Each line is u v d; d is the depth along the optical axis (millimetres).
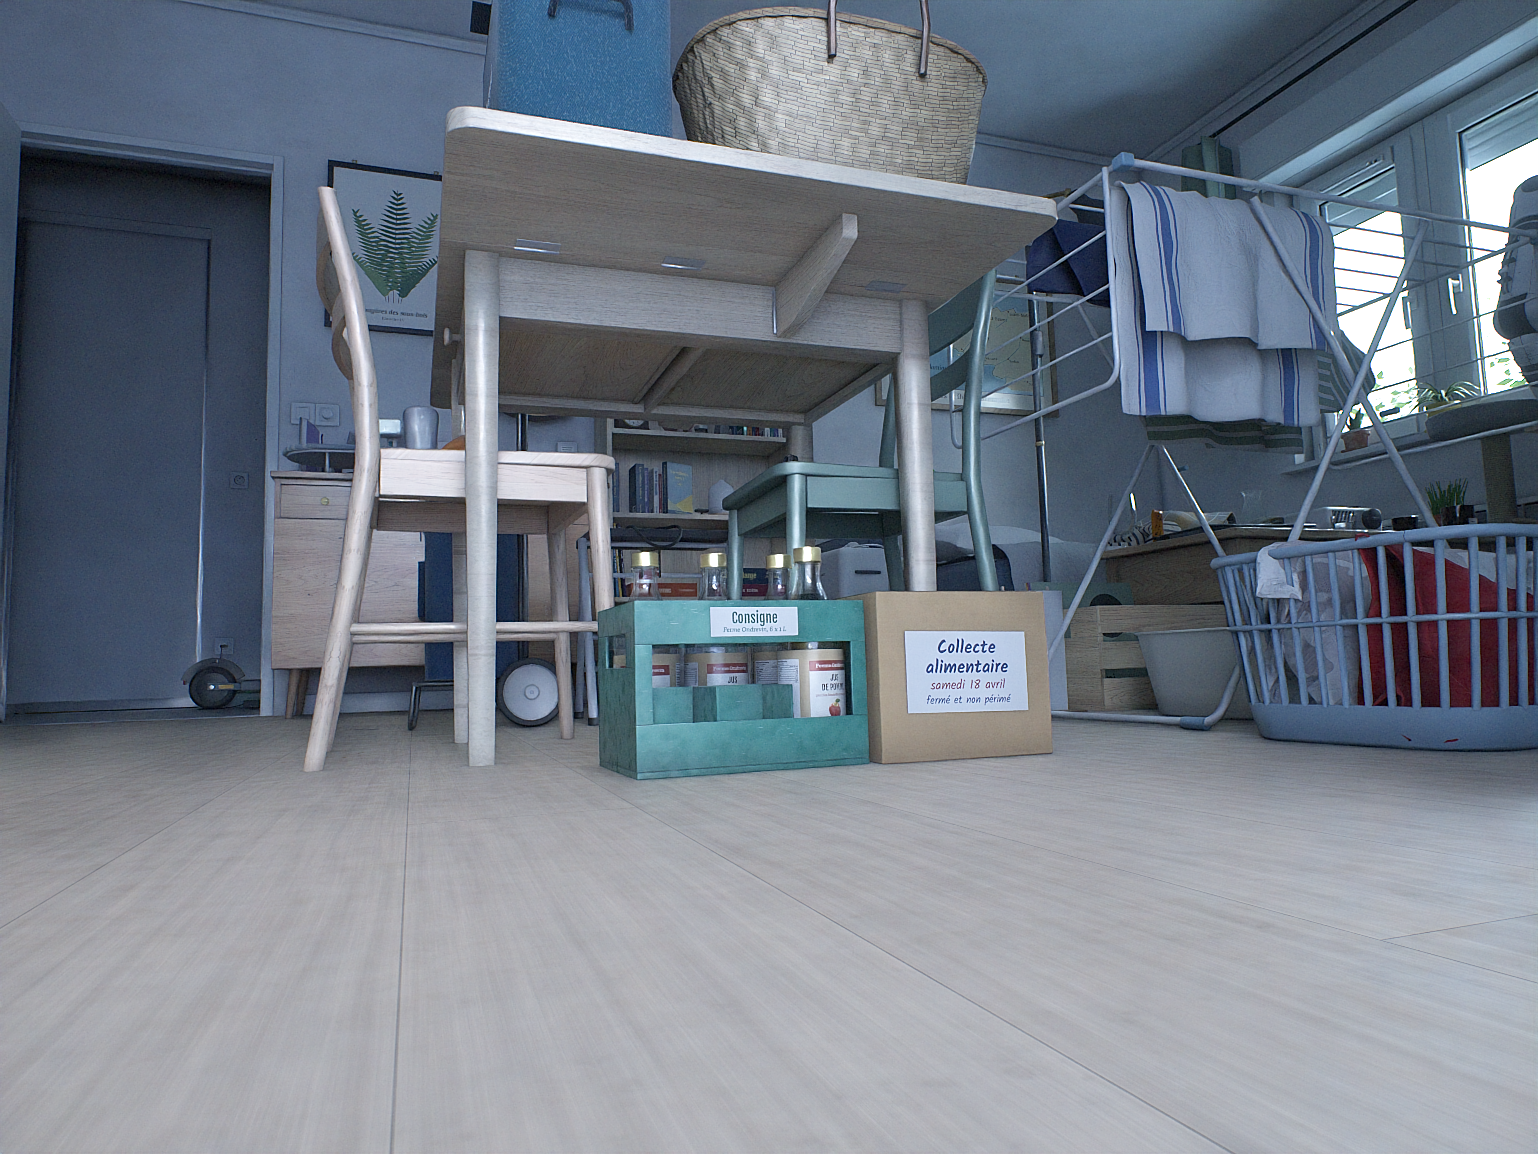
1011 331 4717
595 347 1607
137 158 3580
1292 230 1761
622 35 1144
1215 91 4450
